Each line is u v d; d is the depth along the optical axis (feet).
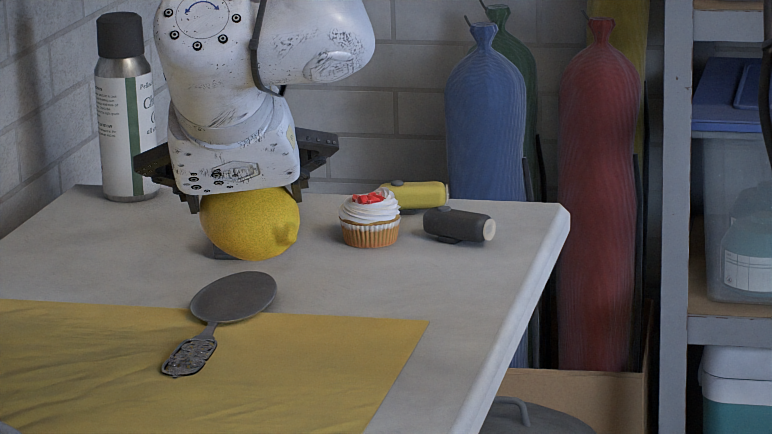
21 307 5.931
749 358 8.125
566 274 8.704
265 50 4.293
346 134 9.616
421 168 9.578
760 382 8.139
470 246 6.387
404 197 6.707
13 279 6.201
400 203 6.713
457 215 6.374
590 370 8.763
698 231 8.981
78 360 5.482
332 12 4.291
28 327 5.757
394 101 9.502
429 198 6.711
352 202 6.431
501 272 6.121
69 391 5.258
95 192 7.143
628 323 8.801
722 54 9.046
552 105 9.318
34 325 5.772
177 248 6.462
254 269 6.225
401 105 9.500
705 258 8.600
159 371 5.382
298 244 6.464
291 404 5.124
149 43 8.419
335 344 5.544
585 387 8.540
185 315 5.818
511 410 8.043
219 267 6.255
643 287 9.107
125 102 6.880
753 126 7.674
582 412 8.597
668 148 7.695
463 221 6.346
